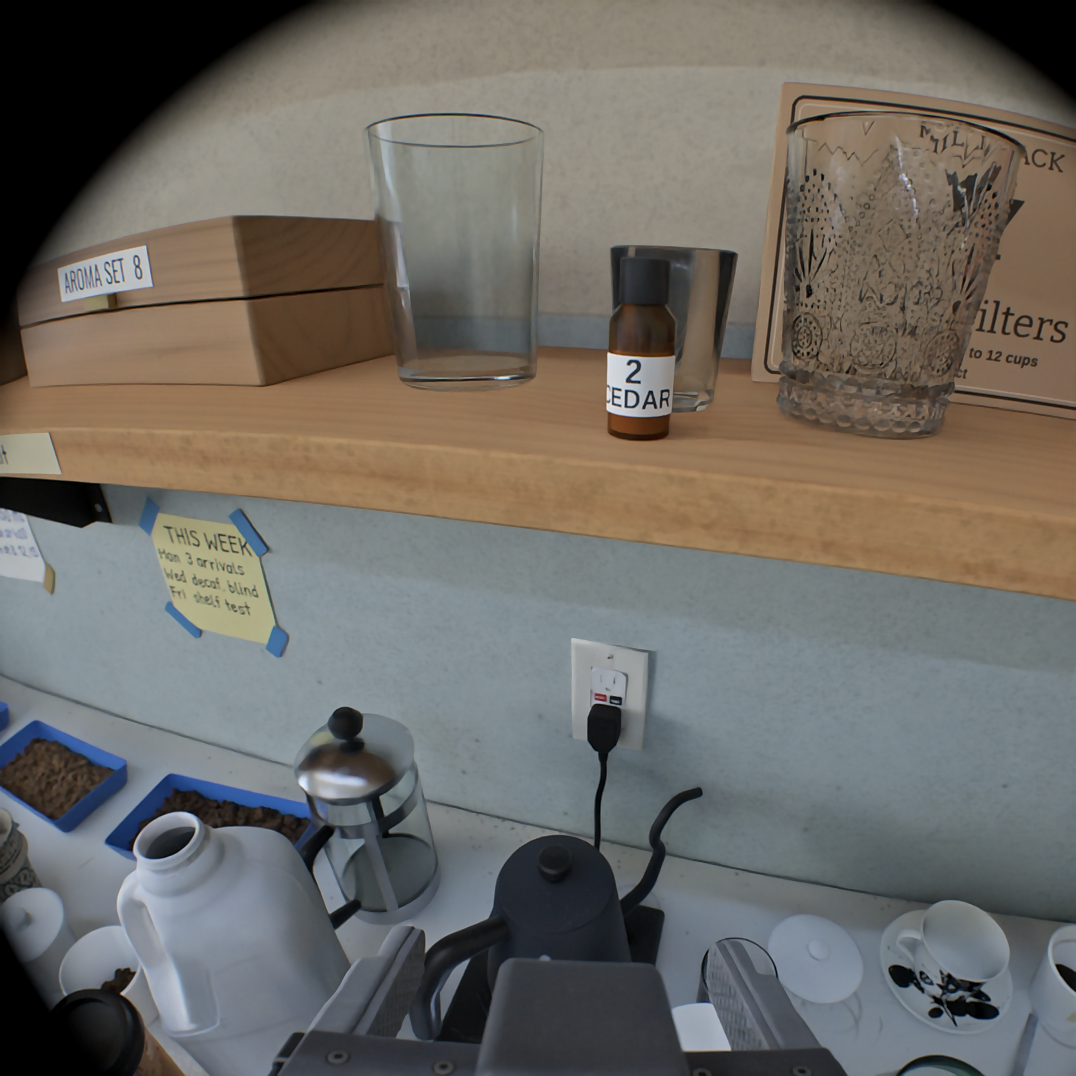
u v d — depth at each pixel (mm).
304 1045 107
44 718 774
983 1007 489
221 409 233
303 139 374
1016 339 268
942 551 165
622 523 184
